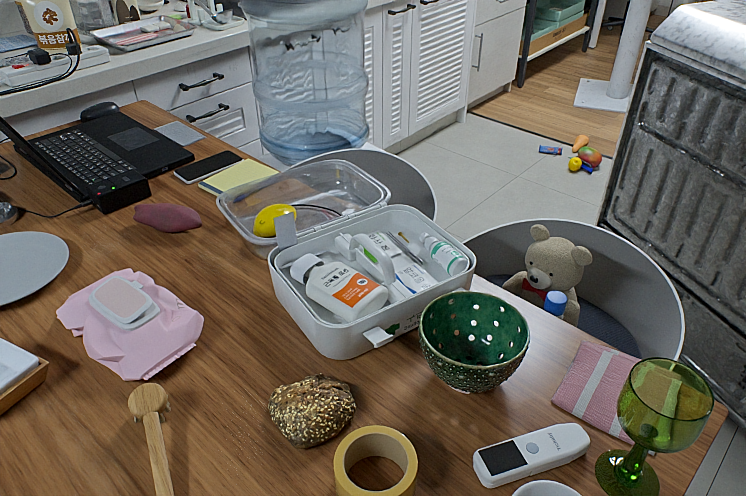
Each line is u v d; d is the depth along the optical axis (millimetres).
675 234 1694
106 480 718
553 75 3845
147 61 1699
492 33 3164
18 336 916
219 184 1272
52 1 1591
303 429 738
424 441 759
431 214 1472
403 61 2629
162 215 1114
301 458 740
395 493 648
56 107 1580
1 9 1836
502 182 2736
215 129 2001
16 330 927
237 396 819
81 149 1380
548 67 3966
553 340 903
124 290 891
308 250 1004
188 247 1102
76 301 900
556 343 898
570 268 1097
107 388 832
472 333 869
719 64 1438
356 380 841
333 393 772
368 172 1648
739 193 1469
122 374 825
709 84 1488
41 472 728
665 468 728
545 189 2683
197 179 1295
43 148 1385
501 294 990
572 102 3486
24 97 1493
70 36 1580
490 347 856
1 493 706
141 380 843
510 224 1389
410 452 689
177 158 1346
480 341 865
